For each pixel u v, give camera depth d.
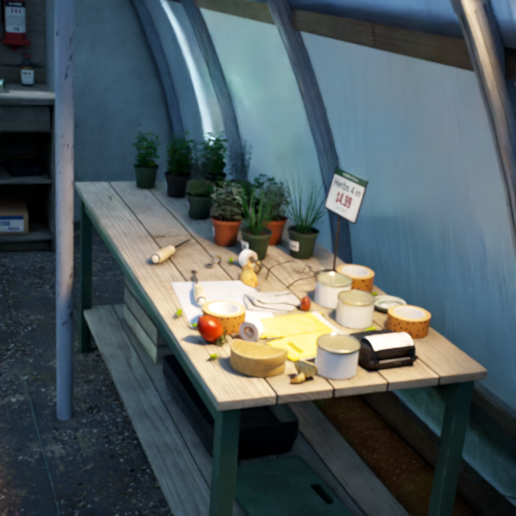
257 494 2.394
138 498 2.720
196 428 2.707
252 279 2.491
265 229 2.766
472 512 2.784
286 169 3.809
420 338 2.232
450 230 2.553
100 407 3.250
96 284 4.464
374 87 2.637
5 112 4.536
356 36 2.542
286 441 2.638
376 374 2.010
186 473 2.517
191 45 4.558
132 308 3.432
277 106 3.621
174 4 4.475
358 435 3.183
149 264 2.618
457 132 2.276
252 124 4.069
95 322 3.504
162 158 5.536
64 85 2.756
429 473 2.970
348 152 3.077
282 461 2.563
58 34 2.707
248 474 2.485
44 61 5.060
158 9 5.219
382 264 3.114
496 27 1.856
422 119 2.431
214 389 1.878
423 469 2.992
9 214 4.814
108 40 5.173
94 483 2.778
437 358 2.121
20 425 3.086
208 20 4.014
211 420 2.707
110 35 5.167
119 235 2.869
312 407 2.957
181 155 3.479
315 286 2.544
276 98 3.593
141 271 2.554
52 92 4.786
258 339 2.149
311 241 2.751
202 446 2.665
